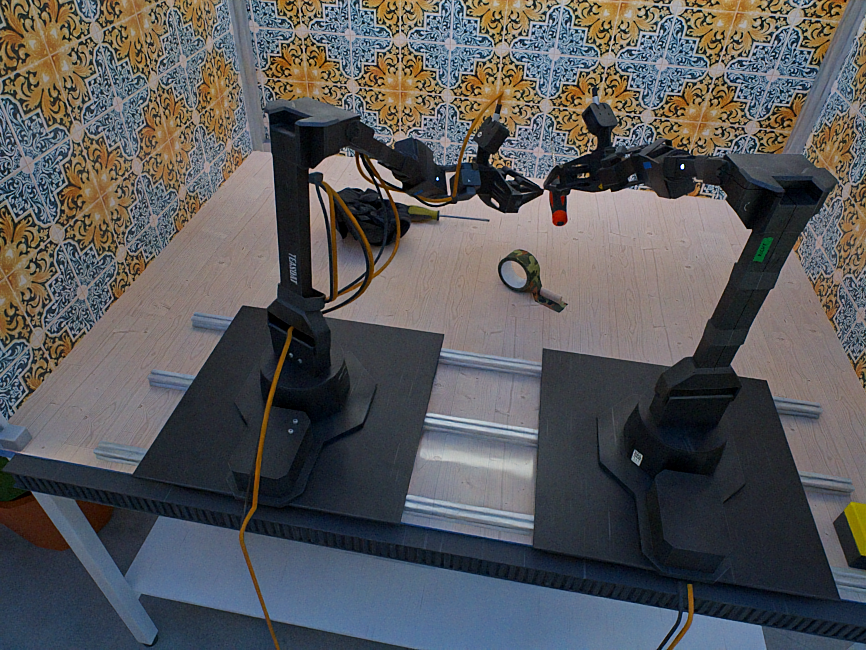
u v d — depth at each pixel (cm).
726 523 74.6
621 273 127.8
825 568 76.2
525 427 95.2
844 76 125.3
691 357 77.2
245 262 125.7
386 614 124.8
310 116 68.0
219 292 117.9
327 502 80.8
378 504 80.9
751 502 83.3
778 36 128.2
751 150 144.6
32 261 92.8
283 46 147.7
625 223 143.3
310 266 79.1
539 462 87.1
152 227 123.1
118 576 120.6
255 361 100.3
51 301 98.0
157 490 84.5
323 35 144.4
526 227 140.2
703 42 131.4
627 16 130.7
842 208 119.3
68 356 103.2
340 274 123.8
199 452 86.1
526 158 155.8
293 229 74.9
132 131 112.4
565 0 130.8
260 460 73.9
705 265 131.3
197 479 82.7
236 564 131.7
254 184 150.7
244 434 82.2
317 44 146.0
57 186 95.7
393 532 81.1
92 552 111.1
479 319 114.7
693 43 131.9
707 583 77.3
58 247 97.8
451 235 136.4
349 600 126.7
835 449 94.2
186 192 134.1
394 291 120.2
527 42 137.7
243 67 150.0
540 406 95.2
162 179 124.2
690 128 143.8
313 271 124.2
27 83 87.0
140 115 114.0
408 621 123.9
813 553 77.8
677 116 142.5
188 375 98.2
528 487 86.9
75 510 104.6
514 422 95.9
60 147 95.2
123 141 110.2
